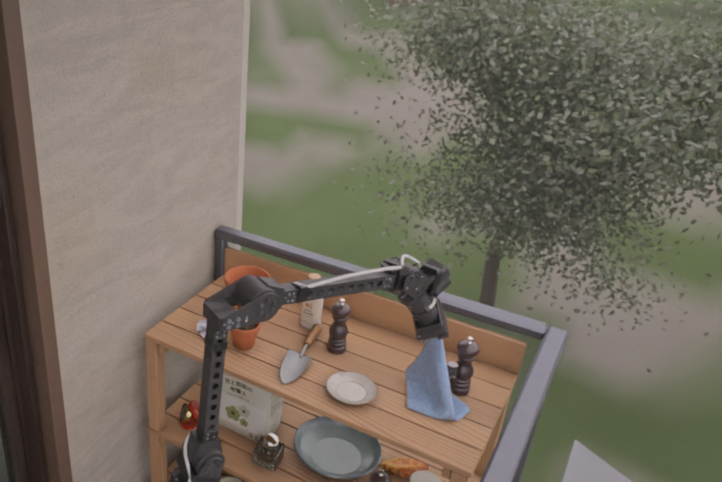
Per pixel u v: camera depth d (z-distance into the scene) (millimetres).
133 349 2121
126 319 2044
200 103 2051
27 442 1877
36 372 1751
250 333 1918
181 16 1861
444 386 1702
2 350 1705
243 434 2168
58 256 1720
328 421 2175
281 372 1860
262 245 2232
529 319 1854
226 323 1323
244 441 2151
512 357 1865
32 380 1760
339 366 1903
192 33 1922
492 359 1901
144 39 1761
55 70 1540
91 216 1782
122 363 2092
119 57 1702
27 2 1425
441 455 1610
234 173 2336
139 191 1922
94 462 2116
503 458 1404
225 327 1326
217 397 1434
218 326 1328
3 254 1594
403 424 1701
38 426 1831
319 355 1947
